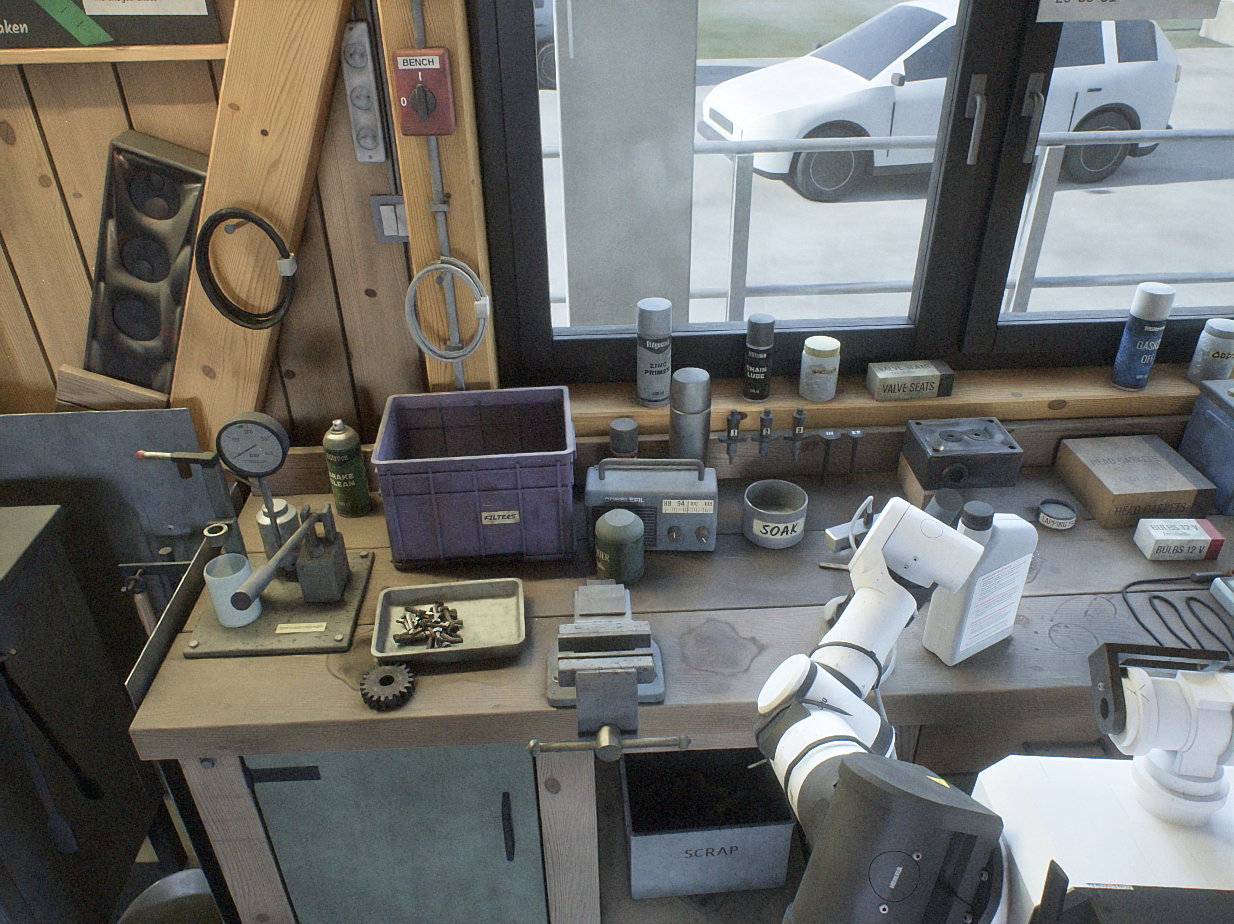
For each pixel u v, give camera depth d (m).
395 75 1.372
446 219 1.542
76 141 1.584
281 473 1.756
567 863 1.548
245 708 1.320
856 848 0.678
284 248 1.518
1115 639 1.413
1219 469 1.684
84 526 1.791
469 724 1.314
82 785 1.599
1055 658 1.380
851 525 1.212
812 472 1.811
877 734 0.957
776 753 0.915
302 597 1.506
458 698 1.330
